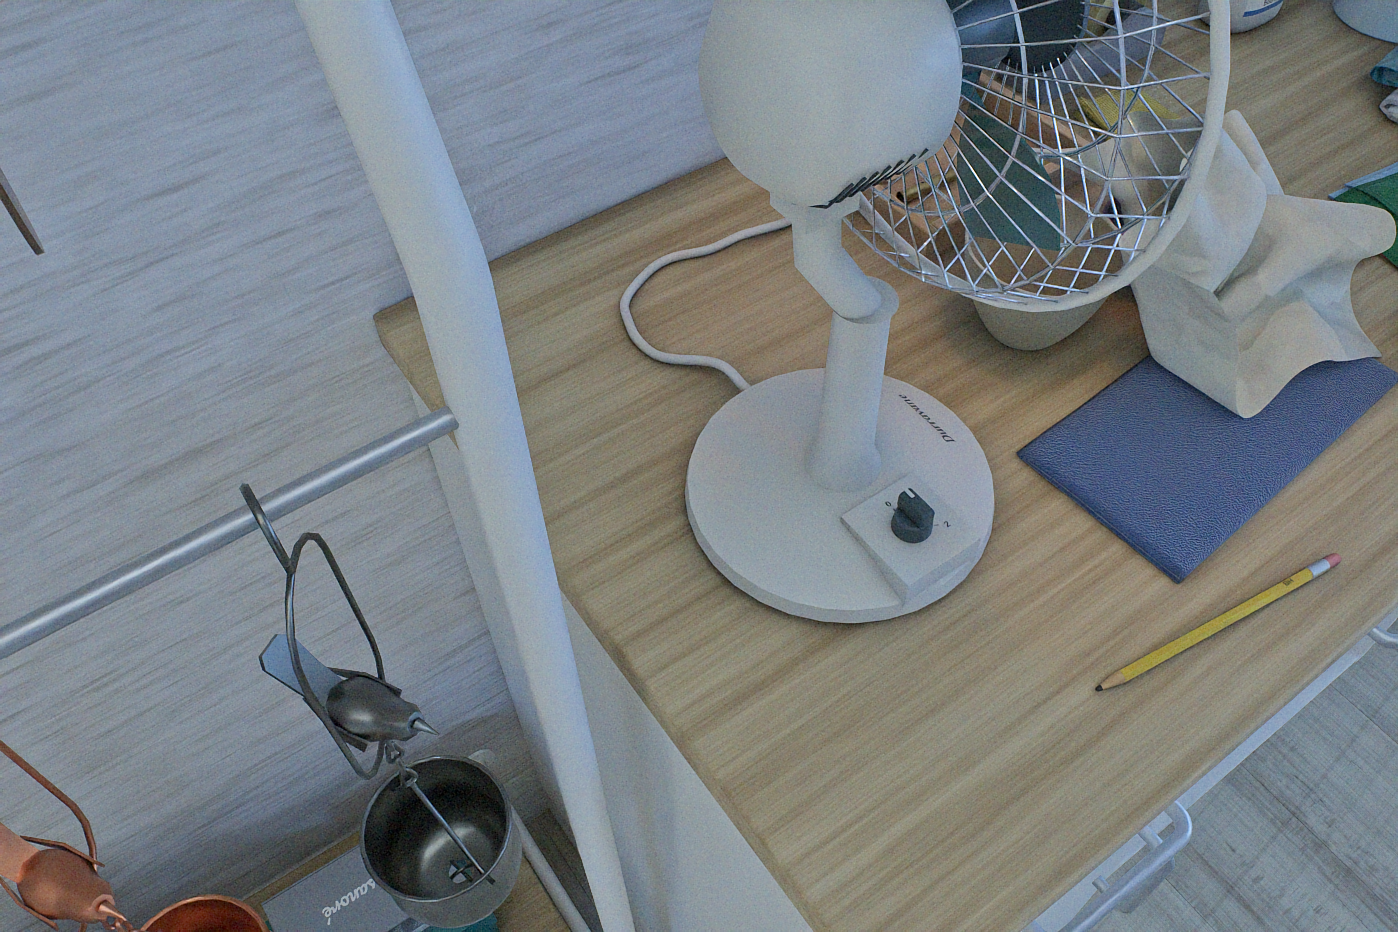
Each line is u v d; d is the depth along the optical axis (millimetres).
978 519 620
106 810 940
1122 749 554
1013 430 684
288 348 740
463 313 305
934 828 530
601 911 730
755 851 549
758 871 610
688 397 705
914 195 808
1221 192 674
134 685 861
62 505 713
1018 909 506
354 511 882
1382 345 726
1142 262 411
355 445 836
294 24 599
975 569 622
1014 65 478
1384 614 605
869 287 516
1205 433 674
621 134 790
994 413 693
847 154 385
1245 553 625
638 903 1140
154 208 620
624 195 831
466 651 1112
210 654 891
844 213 459
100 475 715
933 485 624
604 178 808
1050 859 520
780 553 602
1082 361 720
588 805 582
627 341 736
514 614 431
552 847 1432
